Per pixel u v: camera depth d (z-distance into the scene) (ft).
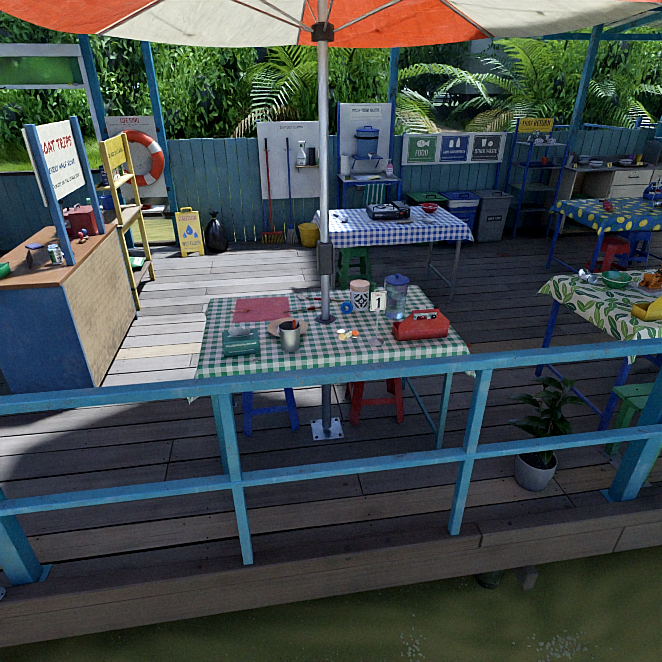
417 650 6.785
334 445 8.348
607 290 8.515
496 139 18.468
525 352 5.135
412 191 19.250
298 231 19.340
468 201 17.781
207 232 17.621
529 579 6.984
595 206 14.300
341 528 6.779
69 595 5.760
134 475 7.725
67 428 8.796
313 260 17.119
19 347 8.732
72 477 7.695
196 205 18.192
